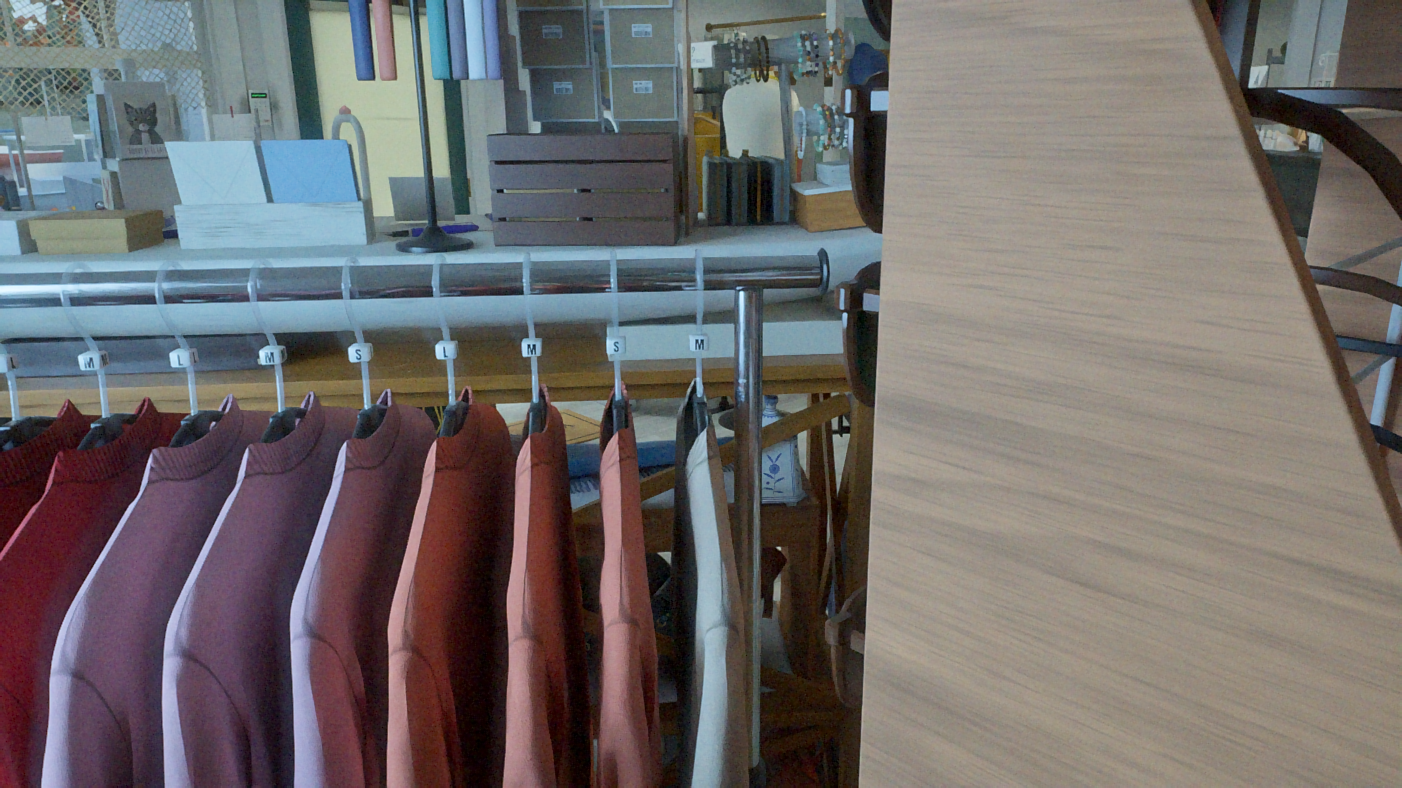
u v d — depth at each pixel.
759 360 0.826
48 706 0.664
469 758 0.798
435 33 1.253
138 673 0.658
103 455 0.773
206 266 1.252
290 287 0.769
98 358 0.777
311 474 0.832
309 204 1.351
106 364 0.788
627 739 0.666
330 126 4.722
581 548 1.499
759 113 4.072
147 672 0.670
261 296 0.771
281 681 0.761
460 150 5.191
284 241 1.361
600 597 0.679
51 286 0.753
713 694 0.648
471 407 0.863
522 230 1.334
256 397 1.322
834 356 1.426
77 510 0.727
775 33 6.430
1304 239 3.310
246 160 1.315
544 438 0.784
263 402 1.354
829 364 1.383
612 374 1.357
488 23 1.249
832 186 1.442
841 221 1.456
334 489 0.726
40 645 0.664
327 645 0.645
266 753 0.724
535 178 1.313
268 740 0.746
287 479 0.781
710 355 1.424
